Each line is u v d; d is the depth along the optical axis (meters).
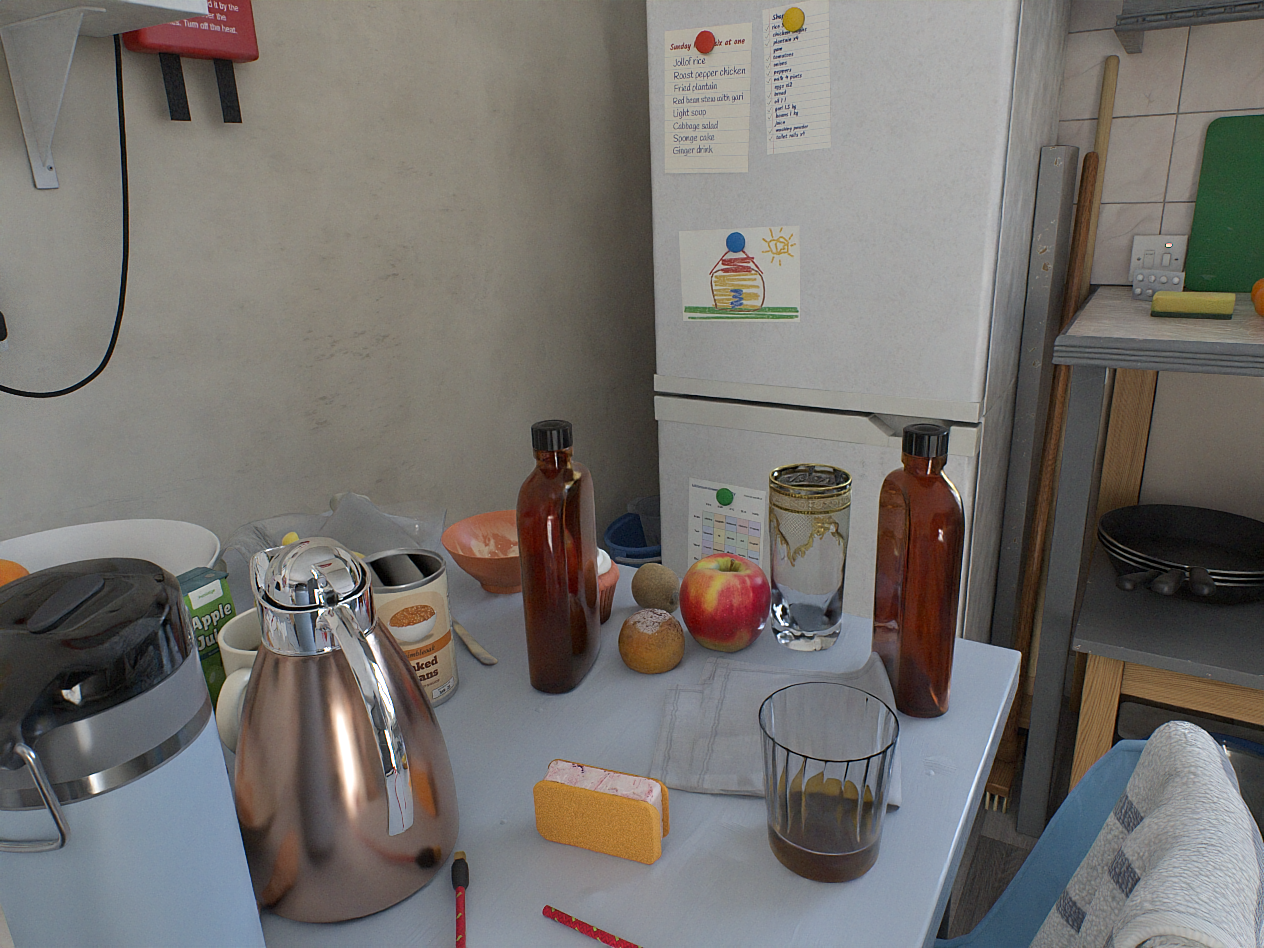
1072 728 1.859
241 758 0.484
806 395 1.416
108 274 0.977
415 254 1.368
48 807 0.272
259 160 1.117
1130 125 1.618
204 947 0.328
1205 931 0.352
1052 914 0.551
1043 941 0.554
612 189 1.815
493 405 1.578
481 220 1.487
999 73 1.151
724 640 0.734
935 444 0.616
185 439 1.081
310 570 0.465
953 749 0.617
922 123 1.214
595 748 0.633
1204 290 1.586
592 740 0.642
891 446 1.366
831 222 1.317
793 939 0.467
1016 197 1.324
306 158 1.176
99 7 0.794
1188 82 1.556
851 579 1.467
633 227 1.904
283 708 0.467
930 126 1.210
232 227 1.097
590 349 1.822
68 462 0.966
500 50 1.472
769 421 1.463
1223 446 1.680
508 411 1.617
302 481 1.240
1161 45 1.561
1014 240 1.361
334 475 1.288
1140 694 1.337
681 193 1.430
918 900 0.489
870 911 0.483
